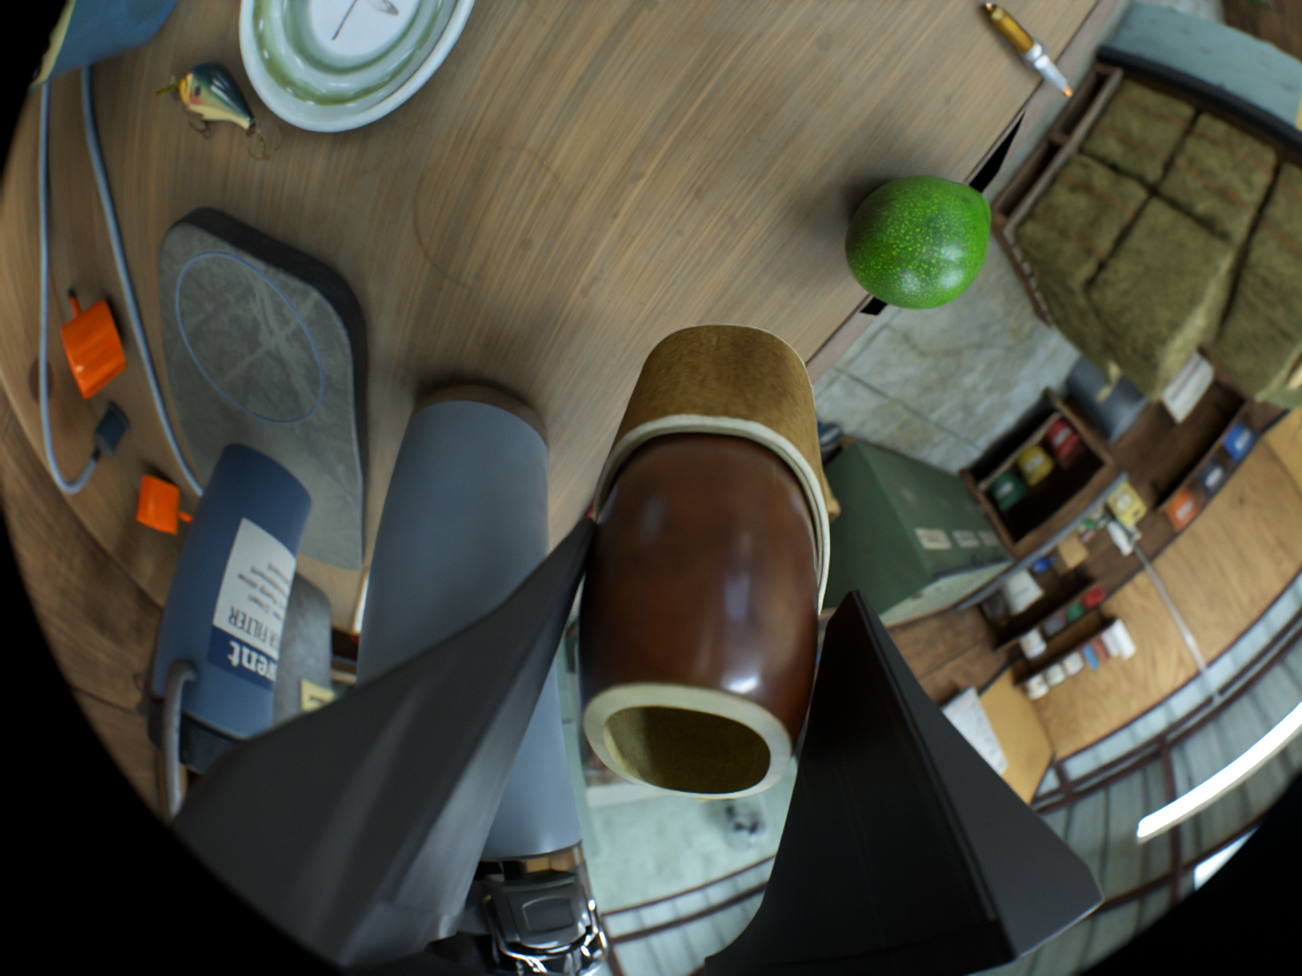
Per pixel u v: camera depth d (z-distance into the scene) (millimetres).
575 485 263
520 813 63
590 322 192
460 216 146
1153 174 786
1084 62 966
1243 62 394
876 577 1473
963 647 1950
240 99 74
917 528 1543
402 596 101
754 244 188
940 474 2321
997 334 1775
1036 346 1966
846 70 146
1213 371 1526
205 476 145
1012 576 2049
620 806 1858
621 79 132
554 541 303
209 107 64
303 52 78
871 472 1700
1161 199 849
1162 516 1648
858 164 174
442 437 157
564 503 273
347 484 181
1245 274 543
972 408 2140
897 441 2098
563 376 207
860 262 159
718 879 1513
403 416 195
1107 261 943
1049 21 136
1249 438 1123
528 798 69
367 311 155
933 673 1629
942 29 138
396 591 103
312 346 129
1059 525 1909
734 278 196
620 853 1499
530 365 198
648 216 168
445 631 98
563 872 52
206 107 63
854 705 55
